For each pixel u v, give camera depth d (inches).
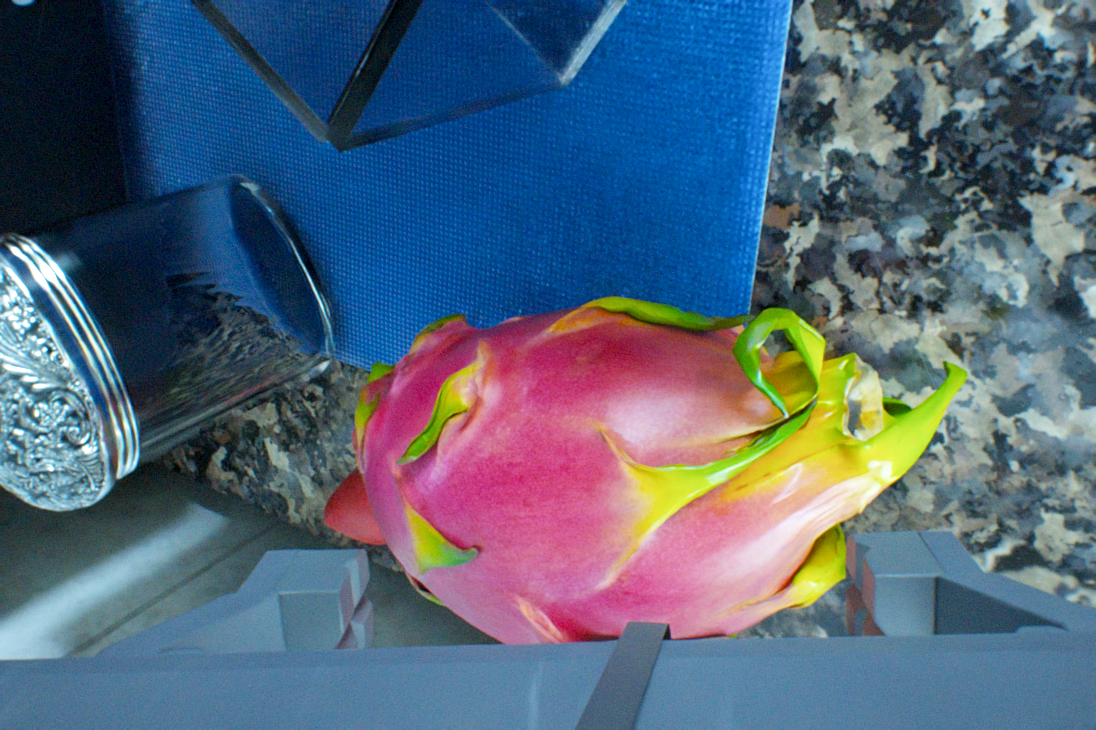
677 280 9.73
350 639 6.25
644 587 7.52
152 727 4.11
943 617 5.76
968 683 4.09
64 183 11.75
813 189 8.89
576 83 9.63
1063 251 8.03
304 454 13.68
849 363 7.83
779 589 7.95
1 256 9.46
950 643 4.40
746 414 7.54
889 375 9.09
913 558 5.96
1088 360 8.20
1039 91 7.76
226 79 12.02
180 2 12.00
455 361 8.51
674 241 9.61
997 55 7.82
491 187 10.56
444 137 10.67
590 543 7.42
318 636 6.03
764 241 9.28
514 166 10.32
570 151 9.91
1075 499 8.62
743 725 3.91
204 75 12.19
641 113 9.36
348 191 11.62
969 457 8.97
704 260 9.52
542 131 10.01
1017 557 9.04
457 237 11.01
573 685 4.21
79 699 4.32
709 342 8.14
